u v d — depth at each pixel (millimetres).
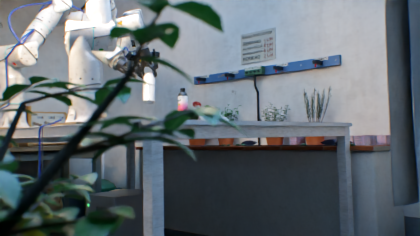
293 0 3191
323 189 2641
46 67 4347
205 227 3270
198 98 3801
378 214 2444
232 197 3104
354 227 2512
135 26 2443
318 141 2863
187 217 3397
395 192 1542
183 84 3927
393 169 1546
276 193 2860
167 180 3557
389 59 1564
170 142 632
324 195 2636
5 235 581
